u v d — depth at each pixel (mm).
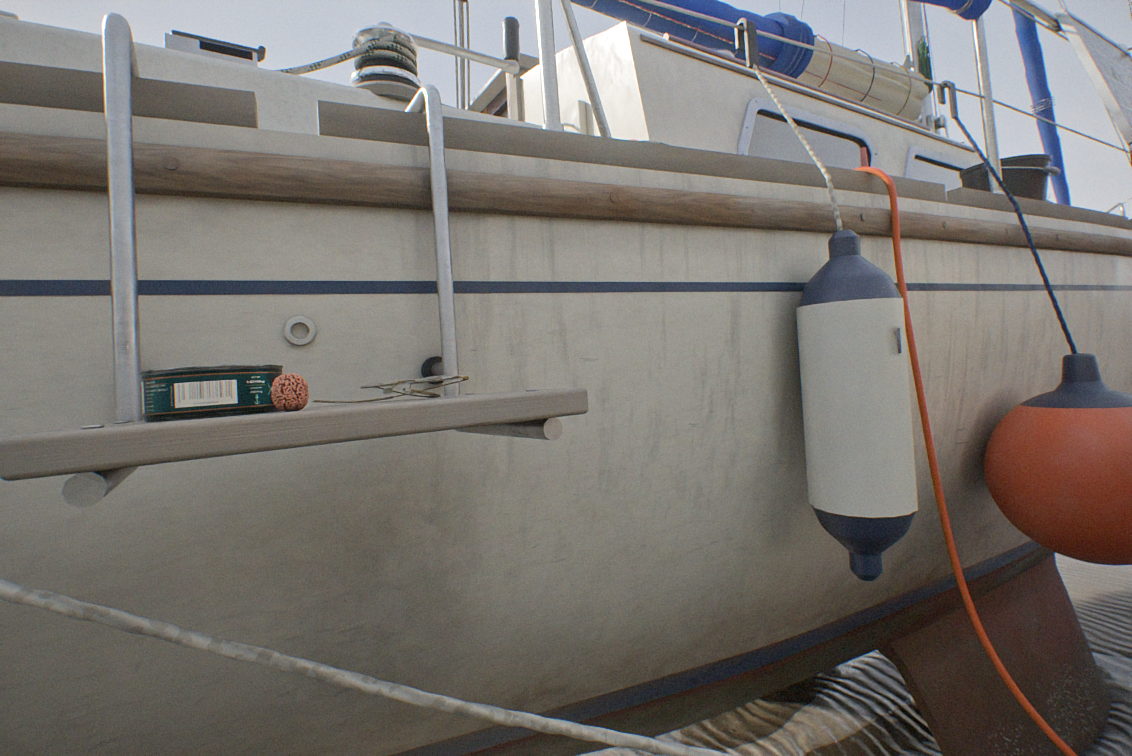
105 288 529
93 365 529
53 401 520
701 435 849
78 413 528
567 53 1584
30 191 509
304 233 601
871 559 826
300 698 720
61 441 276
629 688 1033
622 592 875
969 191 1176
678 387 818
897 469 782
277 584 639
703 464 862
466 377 454
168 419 357
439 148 624
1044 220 1324
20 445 268
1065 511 1025
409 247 647
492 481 718
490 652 818
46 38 699
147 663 614
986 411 1217
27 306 507
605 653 931
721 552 935
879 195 1010
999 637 2518
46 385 517
